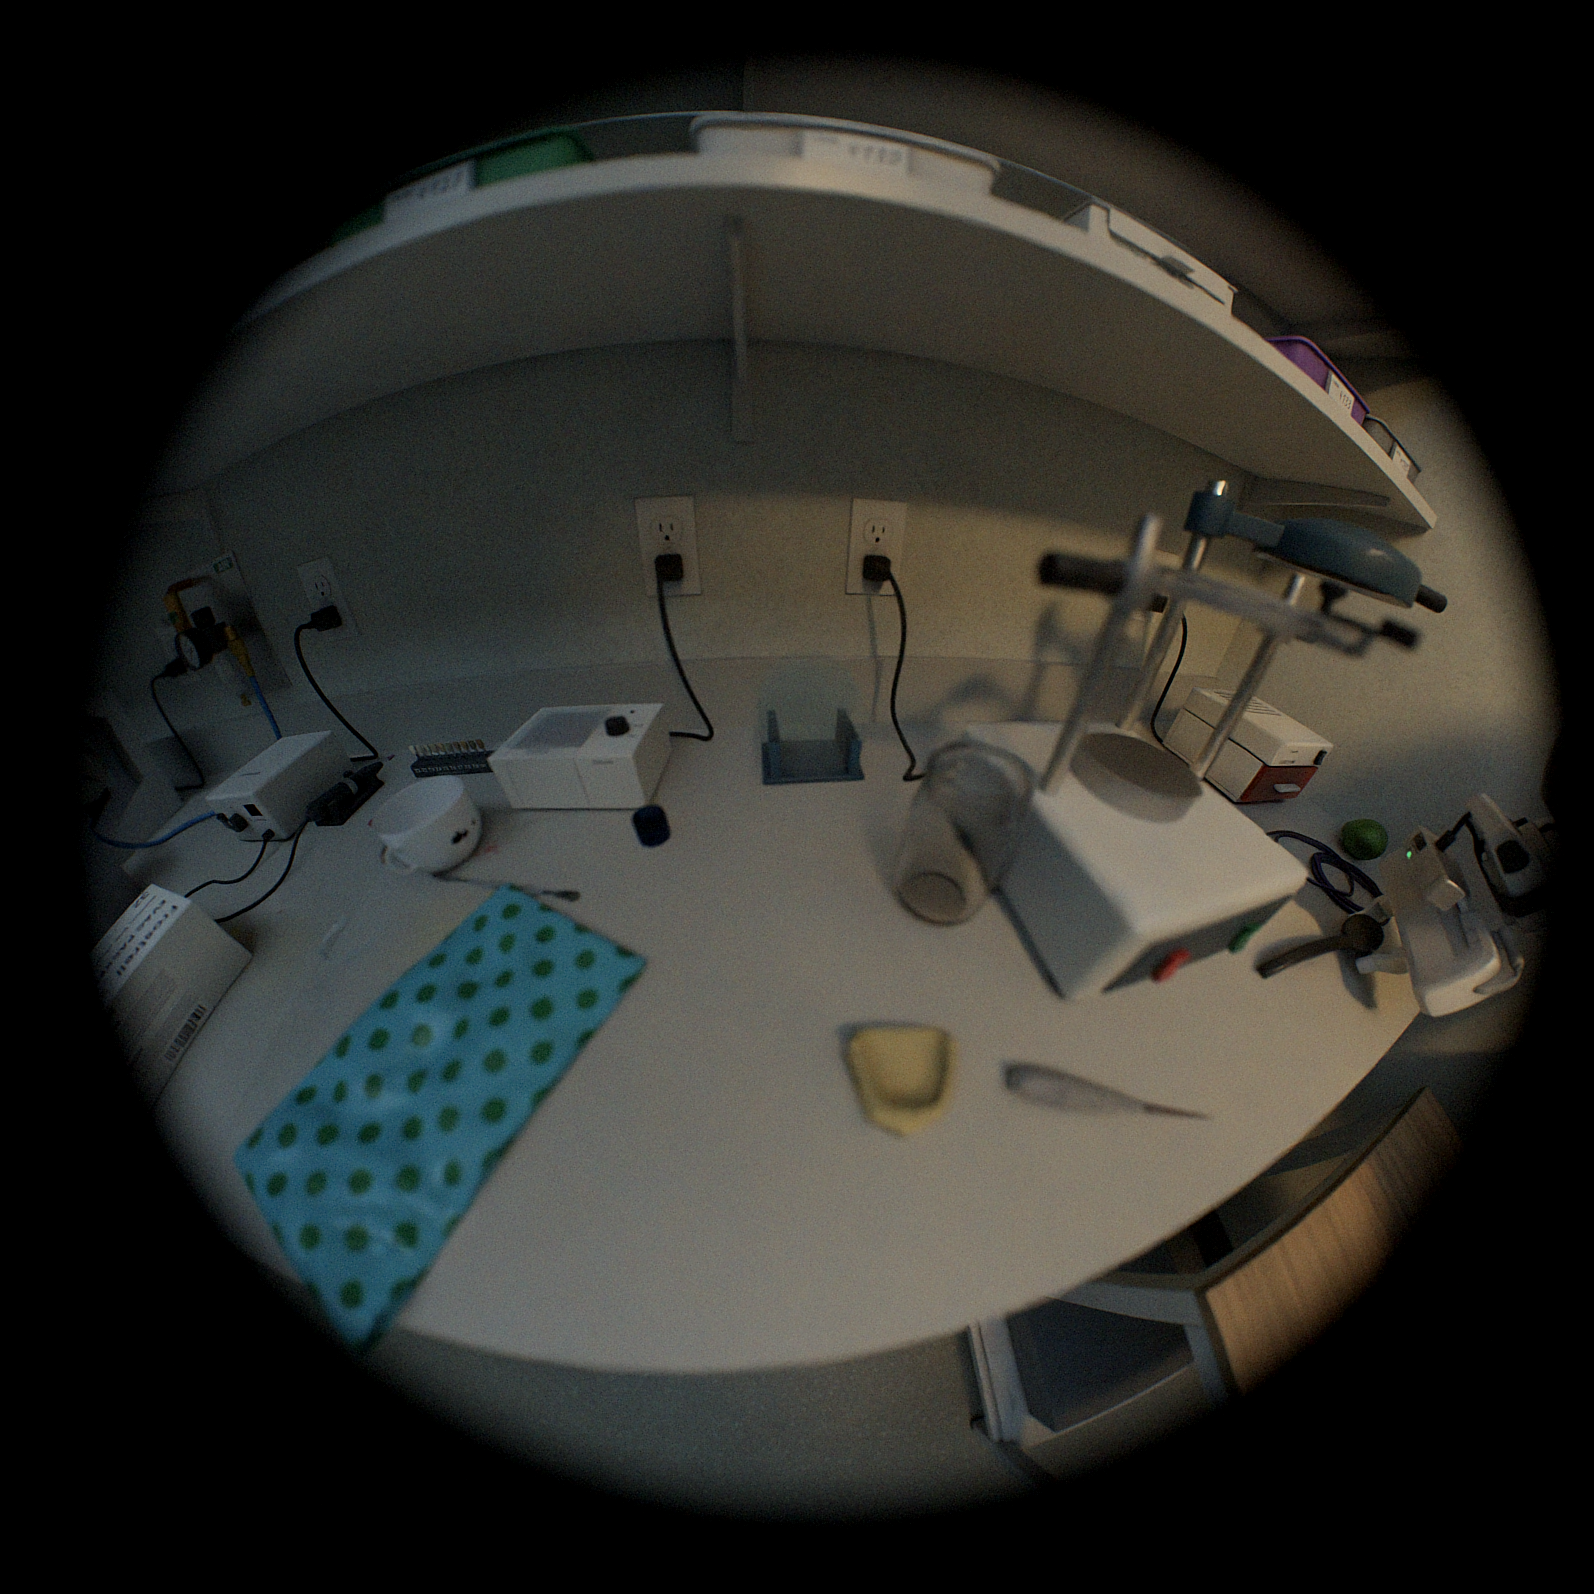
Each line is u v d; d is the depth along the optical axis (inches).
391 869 10.01
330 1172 4.29
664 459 14.07
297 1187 3.67
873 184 4.18
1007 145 6.08
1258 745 15.85
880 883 13.11
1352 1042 7.08
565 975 9.54
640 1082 7.85
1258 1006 8.77
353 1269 3.10
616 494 14.56
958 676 21.64
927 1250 5.43
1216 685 24.44
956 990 10.04
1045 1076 7.47
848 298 8.49
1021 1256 5.16
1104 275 5.32
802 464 14.98
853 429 14.30
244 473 8.64
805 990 10.00
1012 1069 8.29
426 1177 5.22
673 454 14.01
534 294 6.56
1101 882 8.20
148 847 9.87
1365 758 14.72
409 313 5.39
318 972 8.27
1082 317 7.37
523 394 11.34
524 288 6.17
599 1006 9.09
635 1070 8.05
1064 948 9.30
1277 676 19.85
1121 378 10.38
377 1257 3.54
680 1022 9.10
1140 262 4.88
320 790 14.21
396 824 11.86
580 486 14.07
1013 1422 10.05
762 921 11.73
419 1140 5.76
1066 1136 6.94
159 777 11.30
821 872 13.43
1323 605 5.84
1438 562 8.90
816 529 16.75
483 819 14.71
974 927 11.72
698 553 16.60
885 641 20.56
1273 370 6.06
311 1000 7.54
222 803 10.22
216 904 8.90
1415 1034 10.19
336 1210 3.81
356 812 14.41
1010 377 13.21
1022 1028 9.11
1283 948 10.27
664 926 11.38
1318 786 17.71
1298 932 10.72
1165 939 7.42
